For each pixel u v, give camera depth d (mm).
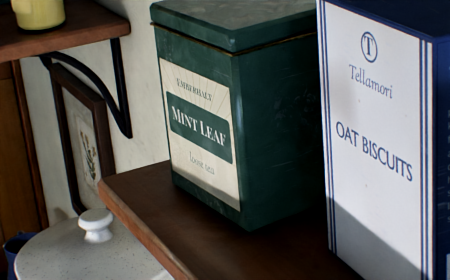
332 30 590
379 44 541
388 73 540
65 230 1161
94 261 1079
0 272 2213
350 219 629
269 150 692
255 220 704
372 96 563
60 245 1121
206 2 724
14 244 1880
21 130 2125
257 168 691
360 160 596
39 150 2098
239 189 697
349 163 611
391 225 578
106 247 1102
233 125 677
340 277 640
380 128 563
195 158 744
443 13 530
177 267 679
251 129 677
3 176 2141
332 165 635
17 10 1287
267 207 707
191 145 744
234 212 714
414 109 523
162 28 728
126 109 1421
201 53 687
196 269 667
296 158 708
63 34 1281
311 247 681
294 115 695
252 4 706
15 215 2185
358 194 610
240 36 648
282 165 703
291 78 684
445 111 508
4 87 2076
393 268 589
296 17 670
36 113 2030
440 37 492
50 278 1069
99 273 1063
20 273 1094
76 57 1622
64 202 1999
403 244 570
